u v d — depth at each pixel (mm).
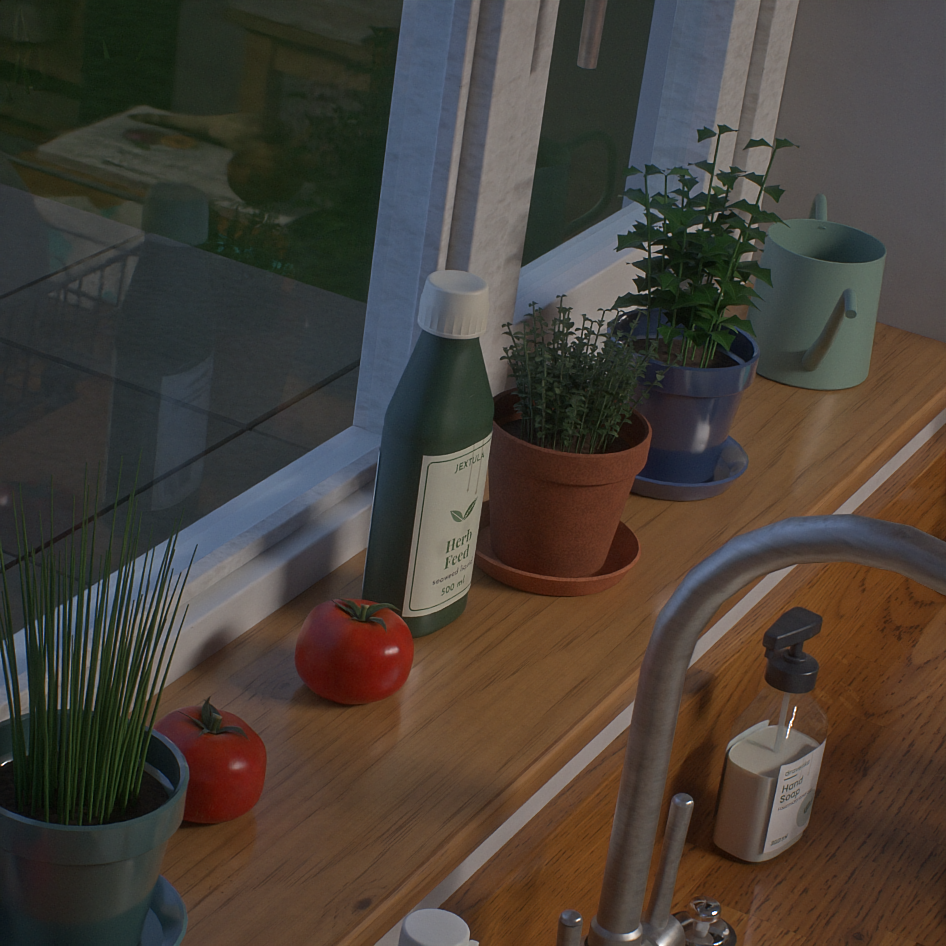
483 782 1475
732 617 1827
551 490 1651
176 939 1283
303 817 1421
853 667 2015
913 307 2155
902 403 2028
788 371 2024
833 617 1994
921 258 2139
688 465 1825
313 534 1646
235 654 1564
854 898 1738
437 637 1613
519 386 1675
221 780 1377
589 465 1639
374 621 1520
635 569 1727
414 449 1550
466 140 1685
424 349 1548
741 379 1800
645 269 1790
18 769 1235
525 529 1672
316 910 1348
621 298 1798
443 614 1614
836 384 2029
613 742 1676
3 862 1233
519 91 1698
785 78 2142
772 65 2104
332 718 1515
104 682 1256
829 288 1996
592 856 1654
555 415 1656
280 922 1335
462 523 1593
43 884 1231
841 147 2139
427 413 1544
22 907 1243
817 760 1755
